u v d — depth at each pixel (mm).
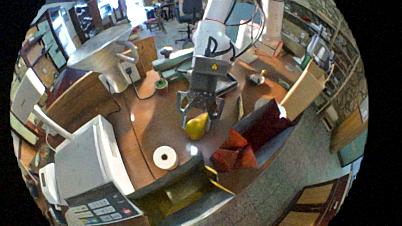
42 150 225
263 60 623
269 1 204
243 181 283
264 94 462
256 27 425
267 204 784
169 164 264
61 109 314
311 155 978
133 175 299
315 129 1194
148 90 486
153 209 139
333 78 805
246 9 1213
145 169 312
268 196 839
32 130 244
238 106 409
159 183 122
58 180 144
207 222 767
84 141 237
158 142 362
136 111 428
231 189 273
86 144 233
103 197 185
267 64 600
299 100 309
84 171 190
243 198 882
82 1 1693
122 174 258
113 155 273
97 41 173
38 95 89
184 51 450
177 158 301
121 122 402
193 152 343
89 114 426
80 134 248
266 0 211
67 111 348
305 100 282
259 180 968
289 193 783
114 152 290
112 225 182
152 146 354
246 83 499
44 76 621
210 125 338
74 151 216
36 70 410
